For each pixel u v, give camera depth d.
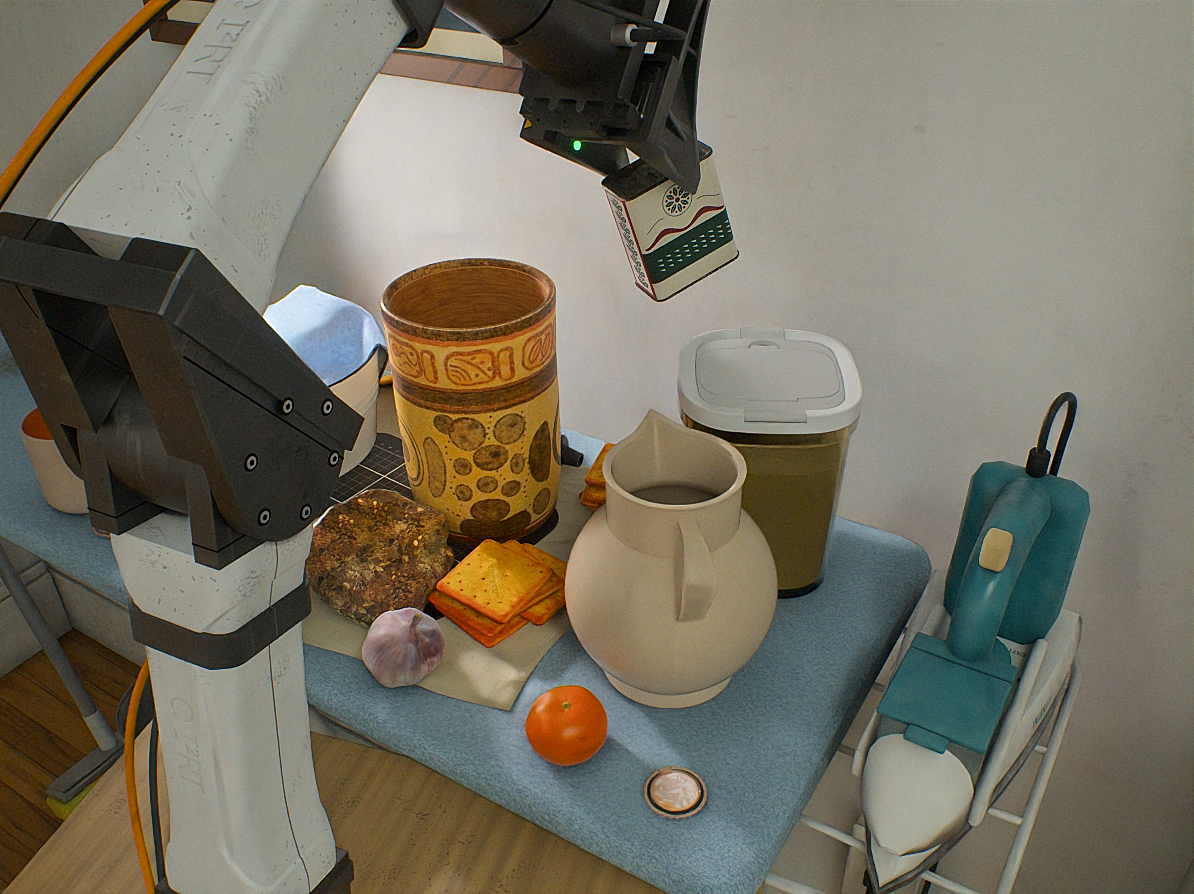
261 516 0.382
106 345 0.377
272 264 0.383
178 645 0.415
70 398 0.374
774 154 0.829
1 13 1.274
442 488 0.824
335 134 0.406
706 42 0.814
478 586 0.780
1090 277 0.745
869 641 0.767
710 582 0.607
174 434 0.359
